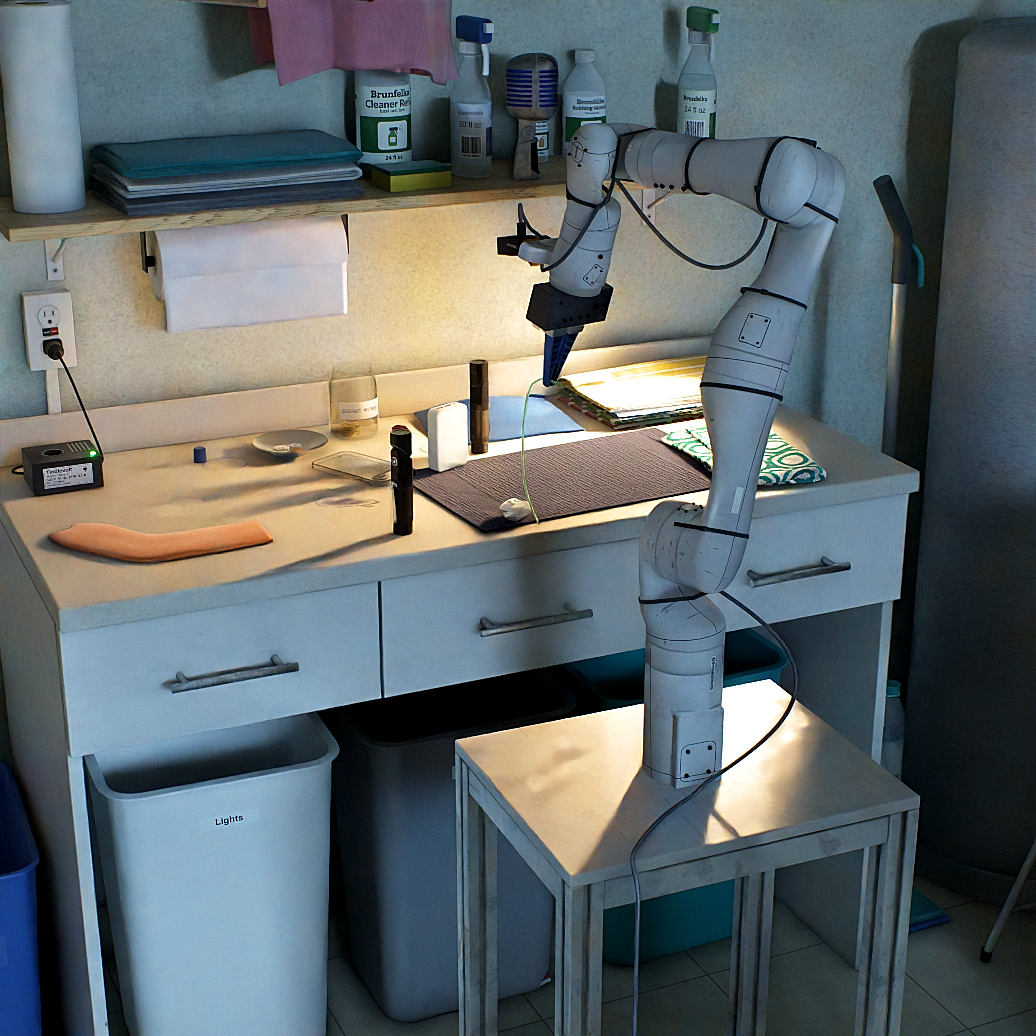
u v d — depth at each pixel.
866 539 2.759
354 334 2.954
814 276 2.040
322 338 2.933
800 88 3.150
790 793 2.122
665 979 3.050
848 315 3.343
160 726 2.372
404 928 2.861
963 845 3.327
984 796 3.270
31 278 2.712
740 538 2.052
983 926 3.196
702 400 2.050
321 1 2.472
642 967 3.083
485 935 2.319
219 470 2.735
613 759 2.202
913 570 3.602
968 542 3.160
